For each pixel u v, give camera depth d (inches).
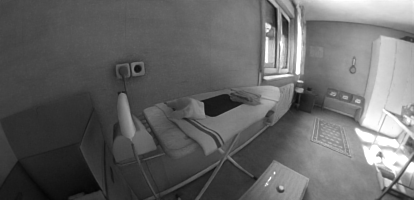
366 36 44.24
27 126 7.80
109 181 12.18
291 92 80.18
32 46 7.23
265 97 27.16
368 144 35.03
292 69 88.47
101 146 15.16
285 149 52.71
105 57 16.96
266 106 21.46
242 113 18.97
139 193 28.00
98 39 15.18
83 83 15.46
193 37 26.81
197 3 24.43
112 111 20.15
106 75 17.94
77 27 12.02
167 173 32.79
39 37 7.75
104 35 15.63
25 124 7.50
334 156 38.87
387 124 31.32
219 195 34.28
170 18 22.11
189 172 38.79
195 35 26.96
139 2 17.22
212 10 27.50
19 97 6.93
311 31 92.40
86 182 16.28
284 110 76.16
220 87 36.76
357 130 51.64
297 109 98.40
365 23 40.16
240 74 41.36
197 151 38.17
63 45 11.33
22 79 7.01
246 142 58.97
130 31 18.32
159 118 17.81
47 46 9.32
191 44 27.06
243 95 24.92
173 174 34.41
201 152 39.55
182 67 27.40
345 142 44.81
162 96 26.29
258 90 33.95
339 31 66.81
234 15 32.58
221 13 29.48
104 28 15.20
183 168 36.40
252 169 44.16
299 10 63.24
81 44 13.47
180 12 22.90
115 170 18.19
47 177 9.99
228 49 34.75
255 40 42.50
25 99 7.92
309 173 35.35
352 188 19.99
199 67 30.26
